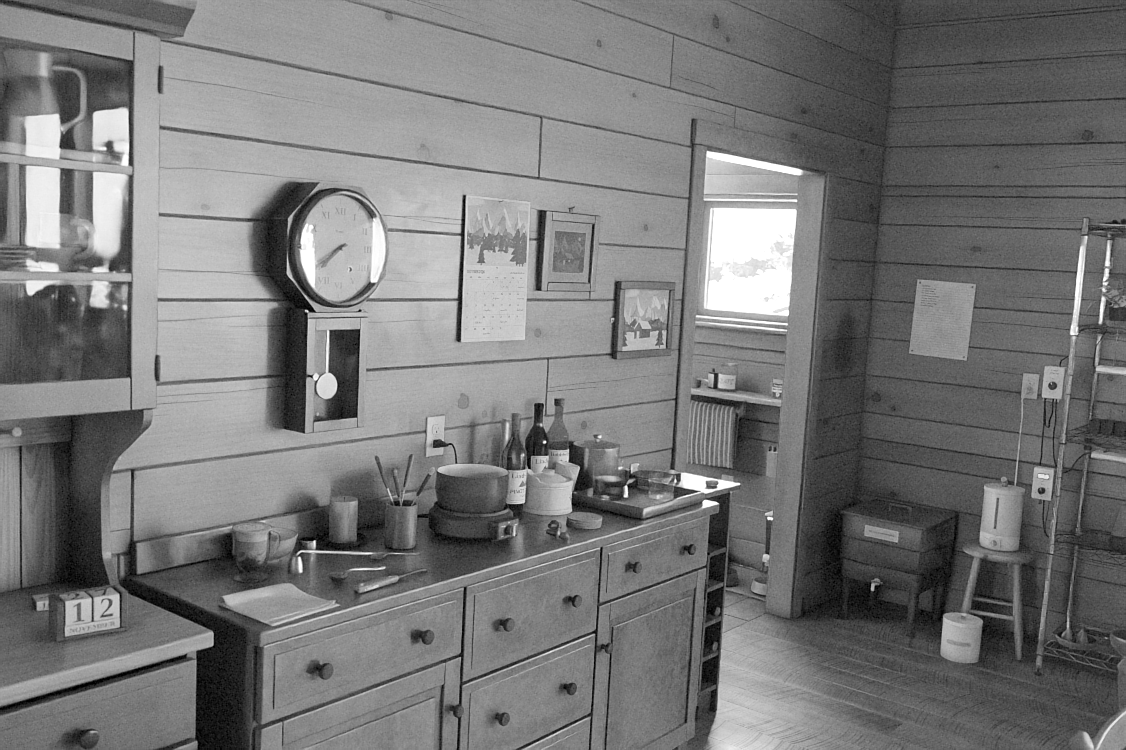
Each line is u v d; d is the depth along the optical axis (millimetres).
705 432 5886
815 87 4698
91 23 1897
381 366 2938
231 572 2476
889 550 4943
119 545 2399
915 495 5332
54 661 1866
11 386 1860
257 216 2580
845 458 5382
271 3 2544
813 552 5215
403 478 3048
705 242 6117
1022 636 4930
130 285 2014
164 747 2036
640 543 3157
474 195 3142
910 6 5214
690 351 4120
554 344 3505
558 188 3432
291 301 2686
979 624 4630
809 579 5213
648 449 3999
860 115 5077
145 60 1981
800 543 5055
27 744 1805
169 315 2431
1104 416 4781
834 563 5424
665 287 3926
